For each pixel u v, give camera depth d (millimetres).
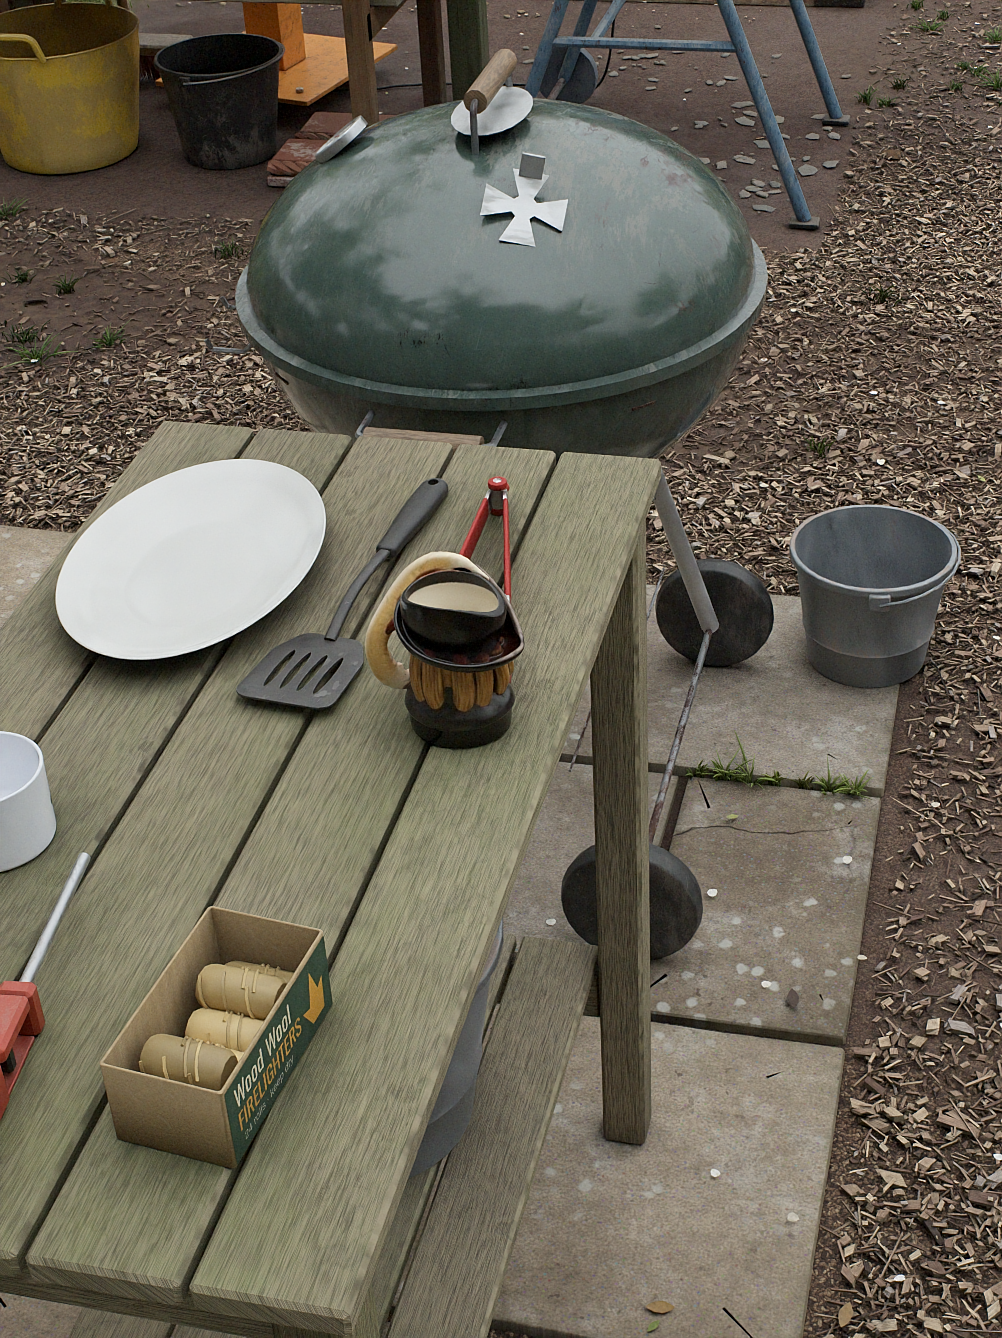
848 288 3896
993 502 3211
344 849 1335
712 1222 2067
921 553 2849
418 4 4498
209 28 5375
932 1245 2045
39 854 1346
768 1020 2299
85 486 3400
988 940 2399
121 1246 1076
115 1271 1064
